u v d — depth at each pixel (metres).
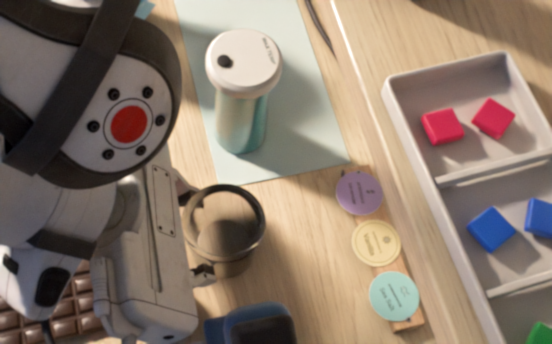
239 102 0.615
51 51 0.314
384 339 0.634
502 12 0.324
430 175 0.270
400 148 0.288
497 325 0.246
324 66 0.762
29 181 0.429
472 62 0.298
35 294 0.470
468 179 0.277
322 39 0.778
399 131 0.286
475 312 0.260
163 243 0.541
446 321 0.258
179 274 0.540
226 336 0.462
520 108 0.298
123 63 0.335
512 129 0.294
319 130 0.724
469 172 0.273
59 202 0.445
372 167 0.711
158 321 0.498
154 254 0.530
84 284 0.627
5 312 0.614
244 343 0.440
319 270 0.658
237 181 0.692
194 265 0.652
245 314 0.459
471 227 0.266
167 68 0.356
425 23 0.318
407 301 0.636
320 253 0.666
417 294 0.639
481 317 0.254
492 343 0.250
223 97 0.620
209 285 0.602
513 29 0.320
